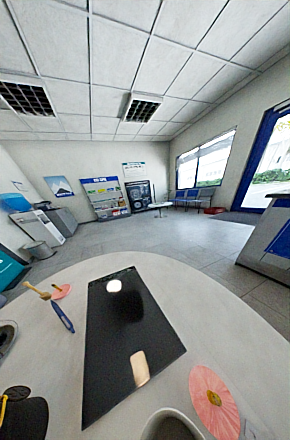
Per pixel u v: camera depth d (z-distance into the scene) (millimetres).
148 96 1590
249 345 159
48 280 356
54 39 924
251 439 97
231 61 1301
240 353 153
